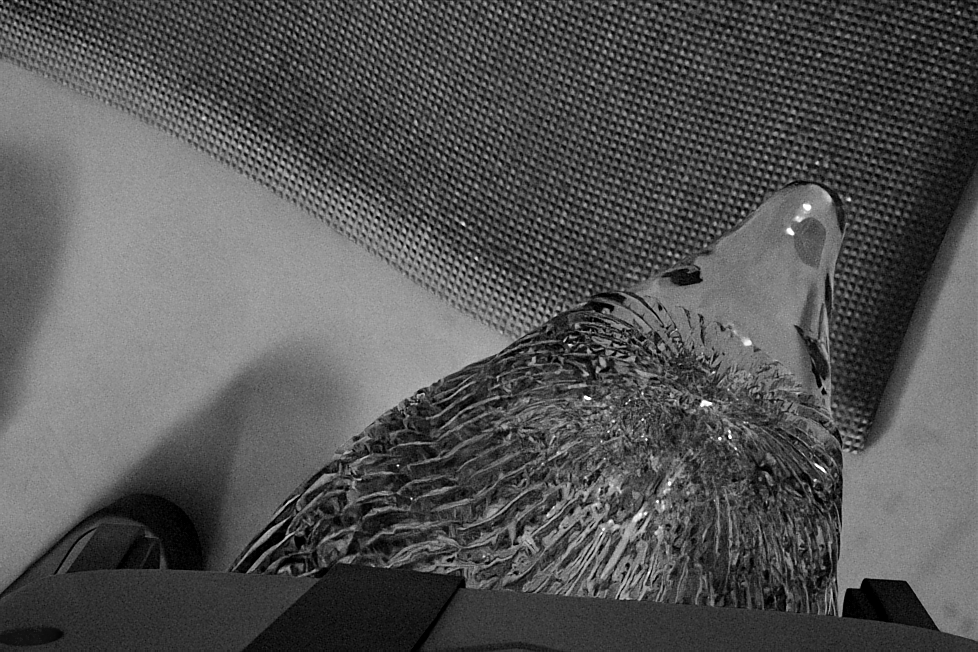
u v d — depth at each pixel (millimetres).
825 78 394
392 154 427
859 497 409
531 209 419
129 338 459
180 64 438
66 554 460
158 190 450
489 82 417
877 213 395
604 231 415
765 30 396
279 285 444
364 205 431
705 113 403
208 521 461
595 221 415
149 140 448
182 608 199
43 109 456
